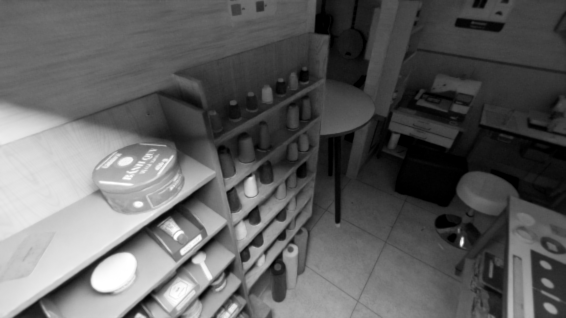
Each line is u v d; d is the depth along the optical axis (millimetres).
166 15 534
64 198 499
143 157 517
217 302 888
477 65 2521
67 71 436
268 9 765
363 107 1765
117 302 537
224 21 656
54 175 471
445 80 2395
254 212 1048
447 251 2077
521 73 2355
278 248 1402
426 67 2800
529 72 2319
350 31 2993
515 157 2725
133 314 683
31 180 445
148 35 520
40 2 380
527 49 2251
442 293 1808
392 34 1856
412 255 2045
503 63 2395
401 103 2740
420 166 2295
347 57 3198
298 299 1765
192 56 619
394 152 2934
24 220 459
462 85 2326
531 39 2204
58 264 408
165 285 746
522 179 2599
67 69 435
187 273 729
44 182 462
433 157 2290
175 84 606
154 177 468
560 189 2626
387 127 2789
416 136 2586
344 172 2865
